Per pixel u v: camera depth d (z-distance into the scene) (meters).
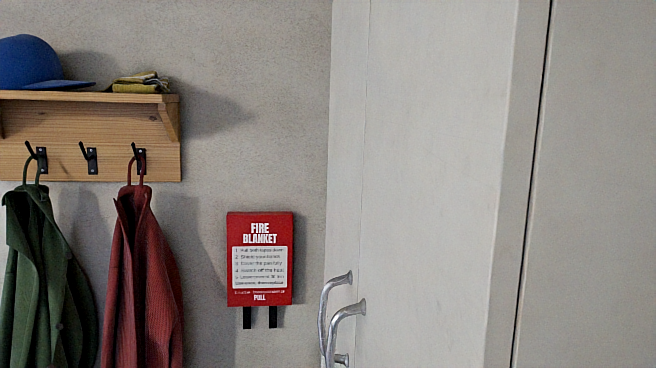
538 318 0.259
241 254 1.227
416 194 0.378
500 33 0.243
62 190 1.180
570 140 0.242
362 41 0.599
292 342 1.335
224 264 1.268
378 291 0.505
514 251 0.252
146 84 1.029
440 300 0.325
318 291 1.316
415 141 0.382
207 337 1.301
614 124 0.243
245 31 1.163
